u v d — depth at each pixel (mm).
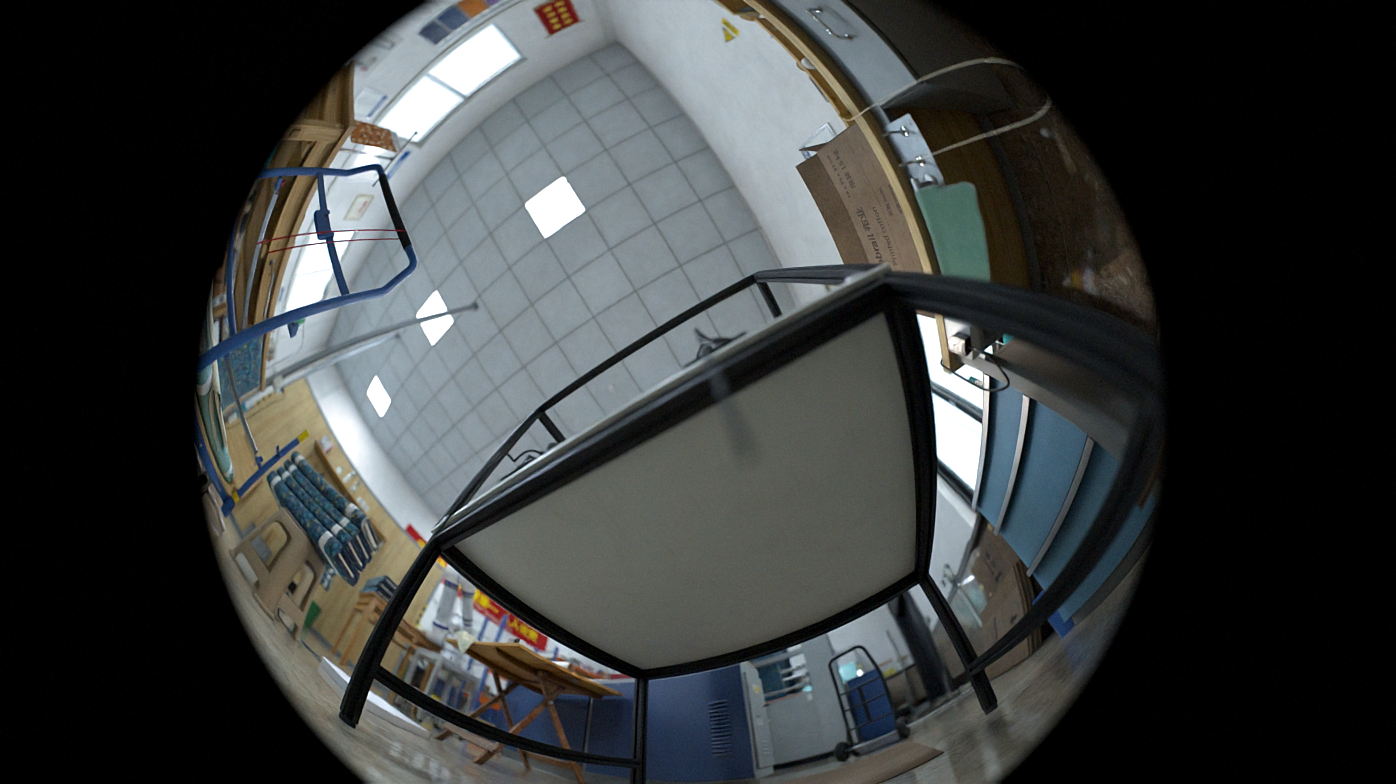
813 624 889
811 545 679
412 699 259
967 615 1474
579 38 1403
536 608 804
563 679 1086
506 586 754
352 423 3594
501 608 5167
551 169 2639
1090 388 233
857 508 634
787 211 2163
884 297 401
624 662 986
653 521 622
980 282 217
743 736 802
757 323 3560
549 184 2727
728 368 440
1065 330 100
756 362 447
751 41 736
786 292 3396
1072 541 253
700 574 707
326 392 3048
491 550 678
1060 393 243
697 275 3310
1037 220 303
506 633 4851
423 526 4476
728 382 460
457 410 3921
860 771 362
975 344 449
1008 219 373
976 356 460
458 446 4190
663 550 662
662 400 467
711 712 1053
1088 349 78
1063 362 345
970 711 334
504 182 2632
